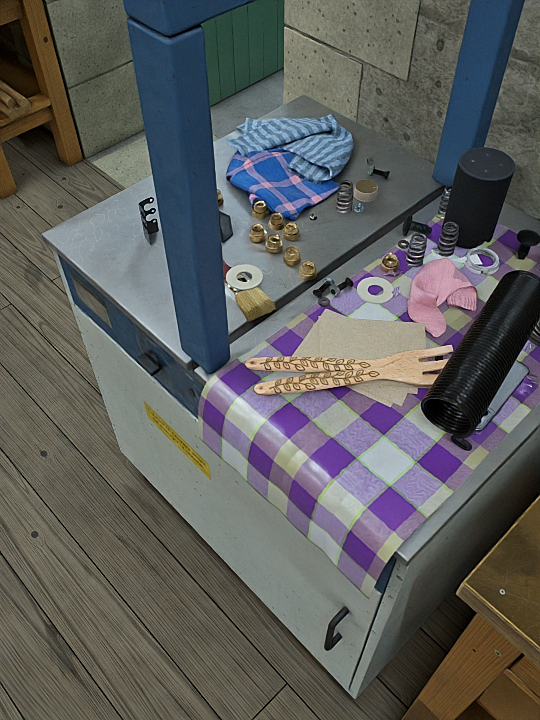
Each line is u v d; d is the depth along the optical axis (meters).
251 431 0.949
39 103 2.547
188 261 0.837
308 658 1.586
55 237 1.198
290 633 1.622
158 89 0.668
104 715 1.515
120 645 1.608
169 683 1.555
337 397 0.974
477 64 1.086
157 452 1.498
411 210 1.242
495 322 0.933
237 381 0.987
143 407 1.374
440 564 1.081
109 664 1.582
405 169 1.314
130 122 2.879
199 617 1.648
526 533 0.844
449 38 1.262
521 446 0.942
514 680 0.926
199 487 1.395
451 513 0.862
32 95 2.582
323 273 1.141
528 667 0.875
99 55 2.594
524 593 0.797
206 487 1.354
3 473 1.901
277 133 1.327
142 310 1.086
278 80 3.207
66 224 1.220
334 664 1.378
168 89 0.655
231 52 2.966
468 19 1.055
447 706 1.166
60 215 2.601
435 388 0.890
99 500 1.846
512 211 1.232
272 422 0.942
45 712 1.520
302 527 0.959
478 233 1.132
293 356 1.010
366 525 0.852
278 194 1.229
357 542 0.864
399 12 1.308
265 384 0.928
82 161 2.818
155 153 0.746
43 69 2.472
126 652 1.598
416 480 0.890
